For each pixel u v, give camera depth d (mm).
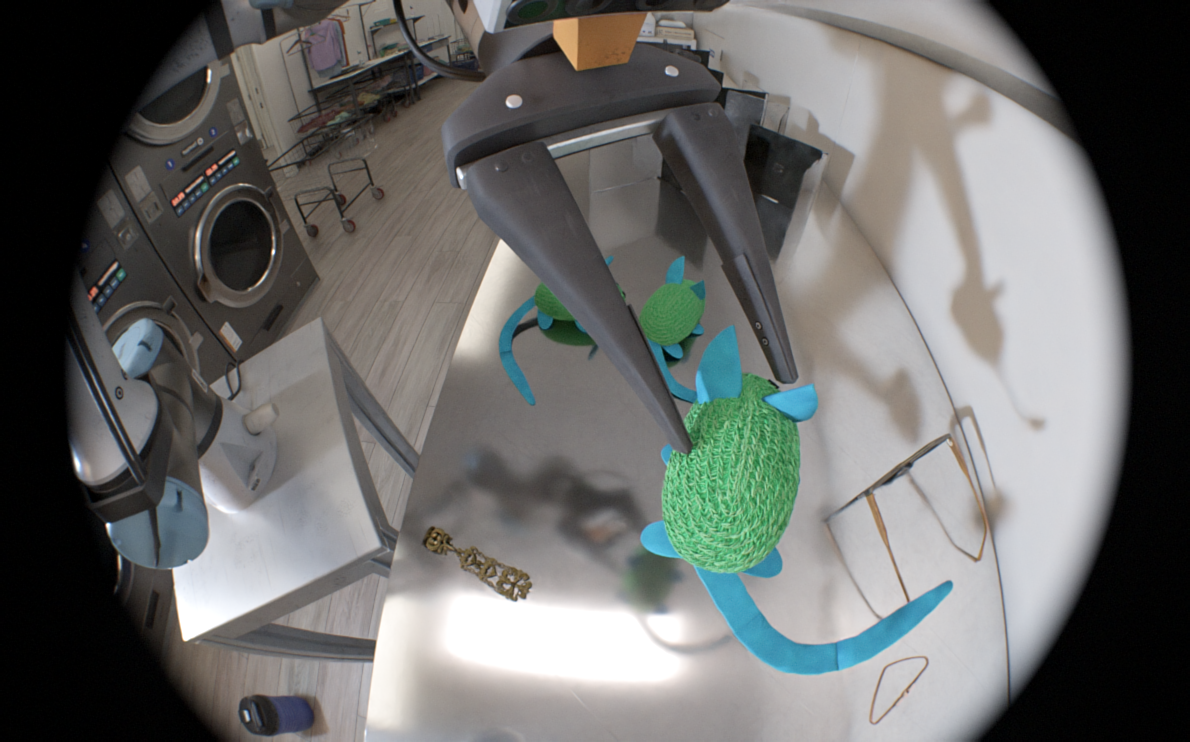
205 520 172
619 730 204
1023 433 246
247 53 2076
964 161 311
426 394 1569
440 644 240
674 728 203
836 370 400
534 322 441
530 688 224
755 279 155
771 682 219
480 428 359
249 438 310
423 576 273
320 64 2961
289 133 3094
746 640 122
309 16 137
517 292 472
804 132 782
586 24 100
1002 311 285
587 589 273
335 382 422
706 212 162
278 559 277
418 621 250
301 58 2800
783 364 160
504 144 132
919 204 423
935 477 312
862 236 579
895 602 243
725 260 166
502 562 285
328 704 785
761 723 198
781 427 150
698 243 536
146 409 140
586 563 286
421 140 3478
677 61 141
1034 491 216
